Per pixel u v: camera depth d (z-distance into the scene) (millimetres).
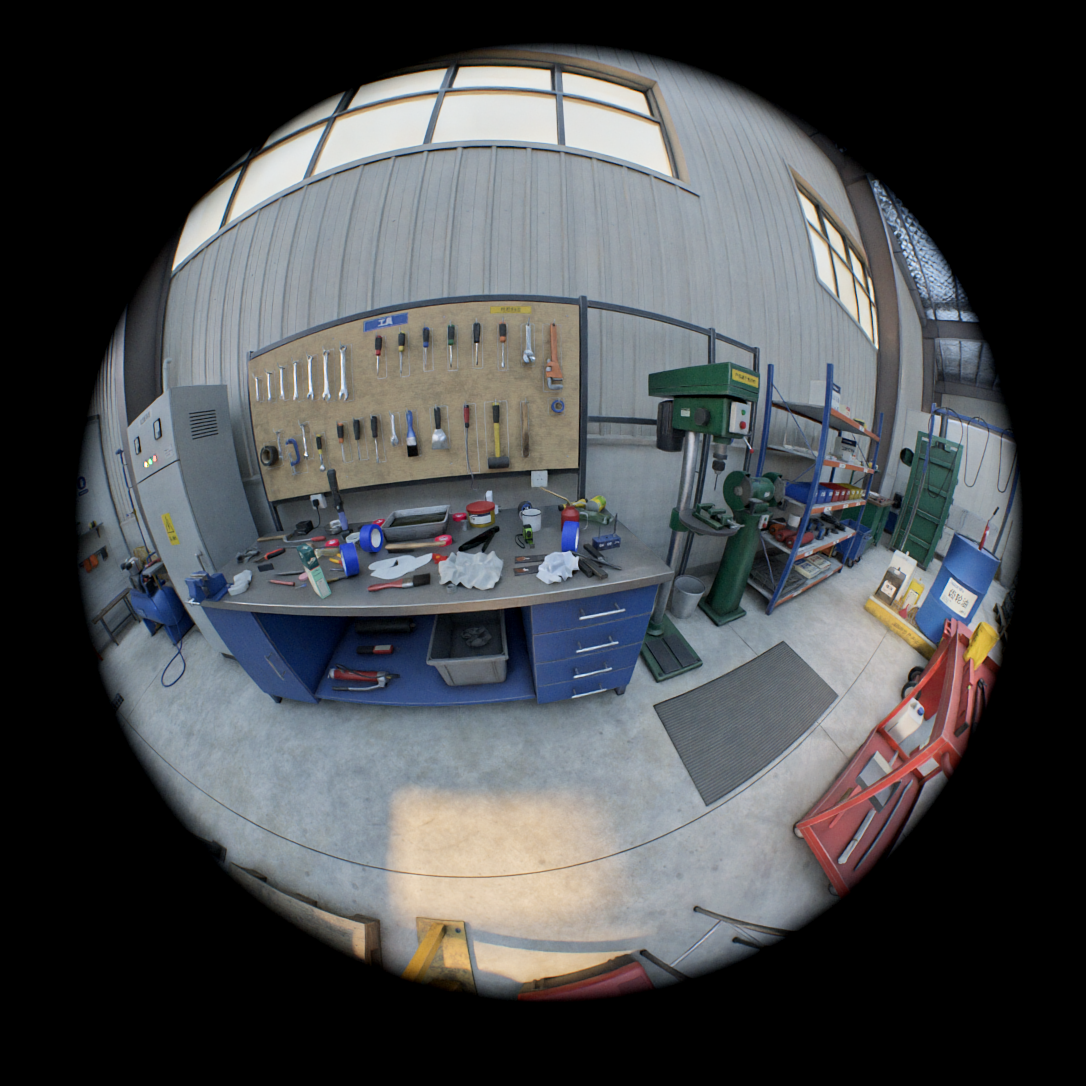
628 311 1115
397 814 566
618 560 919
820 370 1625
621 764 856
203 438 600
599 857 477
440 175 636
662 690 1207
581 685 1066
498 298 990
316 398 935
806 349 1508
